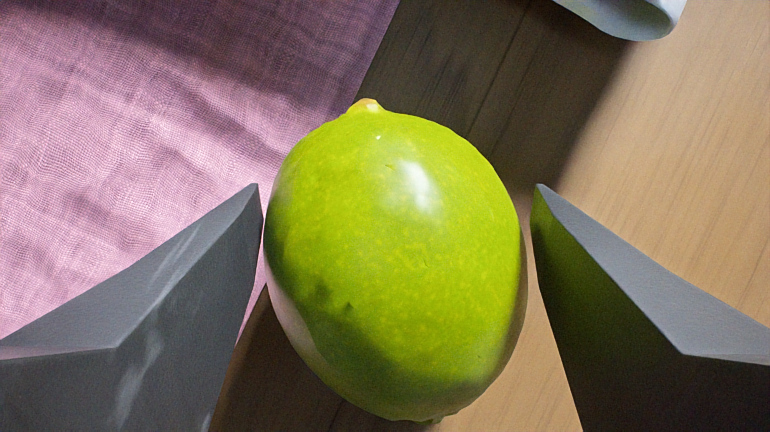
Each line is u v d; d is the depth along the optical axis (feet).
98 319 0.263
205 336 0.331
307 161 0.375
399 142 0.367
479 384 0.385
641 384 0.272
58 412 0.213
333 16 0.545
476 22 0.544
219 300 0.346
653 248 0.539
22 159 0.553
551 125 0.542
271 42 0.546
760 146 0.537
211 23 0.548
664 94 0.539
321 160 0.368
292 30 0.546
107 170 0.551
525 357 0.543
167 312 0.285
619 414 0.296
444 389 0.371
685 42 0.539
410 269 0.341
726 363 0.212
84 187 0.551
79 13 0.551
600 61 0.541
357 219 0.346
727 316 0.262
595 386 0.321
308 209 0.359
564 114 0.542
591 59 0.541
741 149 0.537
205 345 0.332
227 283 0.355
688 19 0.539
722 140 0.538
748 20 0.537
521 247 0.404
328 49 0.545
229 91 0.547
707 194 0.538
